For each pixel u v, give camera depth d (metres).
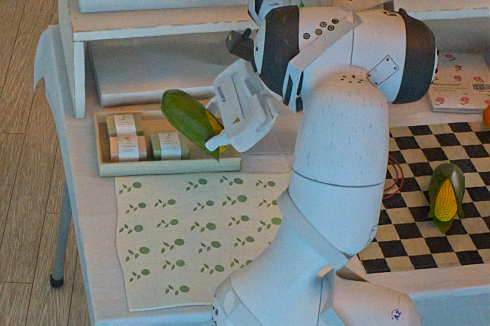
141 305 1.712
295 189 1.249
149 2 2.012
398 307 1.277
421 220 1.853
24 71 3.556
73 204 2.013
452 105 2.091
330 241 1.234
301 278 1.259
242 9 2.018
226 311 1.308
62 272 2.759
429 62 1.234
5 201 3.053
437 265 1.768
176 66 2.177
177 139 1.984
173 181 1.944
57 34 2.338
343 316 1.274
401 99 1.265
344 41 1.233
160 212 1.882
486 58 2.243
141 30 1.978
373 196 1.224
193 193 1.917
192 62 2.187
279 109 2.110
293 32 1.241
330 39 1.230
